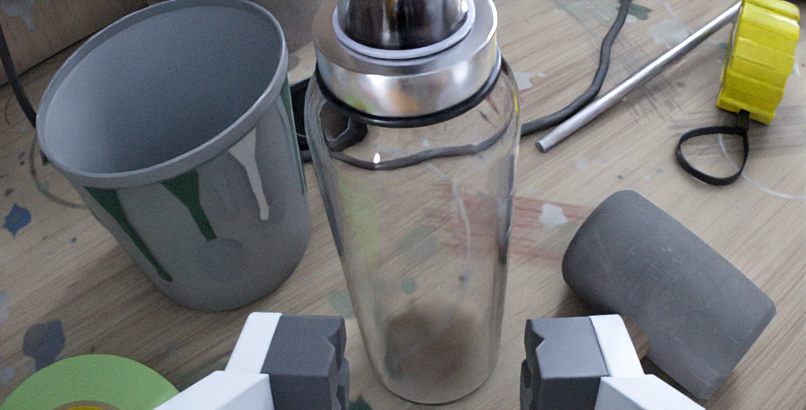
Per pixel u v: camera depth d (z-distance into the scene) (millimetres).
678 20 476
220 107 366
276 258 332
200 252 292
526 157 396
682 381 274
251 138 263
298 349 90
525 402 99
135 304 350
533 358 95
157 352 331
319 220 378
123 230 279
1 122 466
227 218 284
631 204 296
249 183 280
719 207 362
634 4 490
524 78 441
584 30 471
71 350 333
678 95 422
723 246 345
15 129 458
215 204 273
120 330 340
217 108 367
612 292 287
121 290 357
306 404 87
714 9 484
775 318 314
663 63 420
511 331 326
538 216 368
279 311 342
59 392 278
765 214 356
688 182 375
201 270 304
